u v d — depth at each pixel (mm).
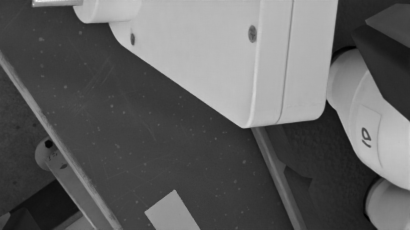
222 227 396
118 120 348
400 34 66
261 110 222
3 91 1114
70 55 328
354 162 380
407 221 343
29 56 320
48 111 331
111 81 340
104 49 334
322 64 227
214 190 386
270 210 407
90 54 332
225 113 235
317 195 376
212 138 375
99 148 349
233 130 379
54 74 327
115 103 345
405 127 288
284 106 226
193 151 372
